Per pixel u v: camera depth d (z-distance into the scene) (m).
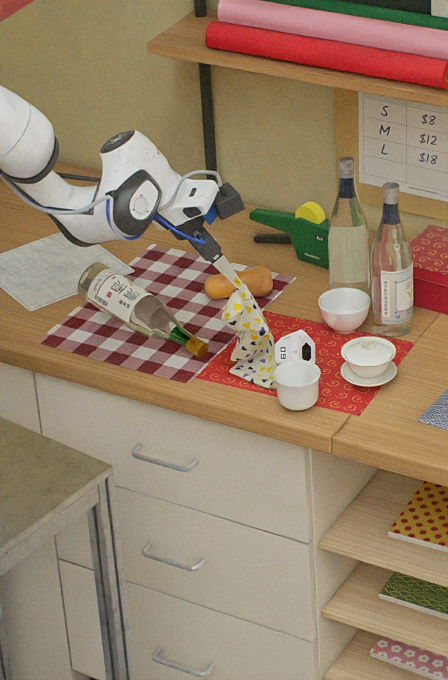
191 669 3.859
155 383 3.561
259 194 4.117
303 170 4.028
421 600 3.666
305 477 3.493
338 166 3.625
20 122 3.082
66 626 4.051
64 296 3.845
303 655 3.719
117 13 4.078
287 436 3.434
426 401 3.459
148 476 3.699
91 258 3.969
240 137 4.070
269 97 3.982
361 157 3.922
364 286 3.729
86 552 3.898
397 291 3.594
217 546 3.695
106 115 4.228
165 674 3.956
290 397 3.430
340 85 3.633
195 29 3.861
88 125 4.268
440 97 3.535
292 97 3.953
